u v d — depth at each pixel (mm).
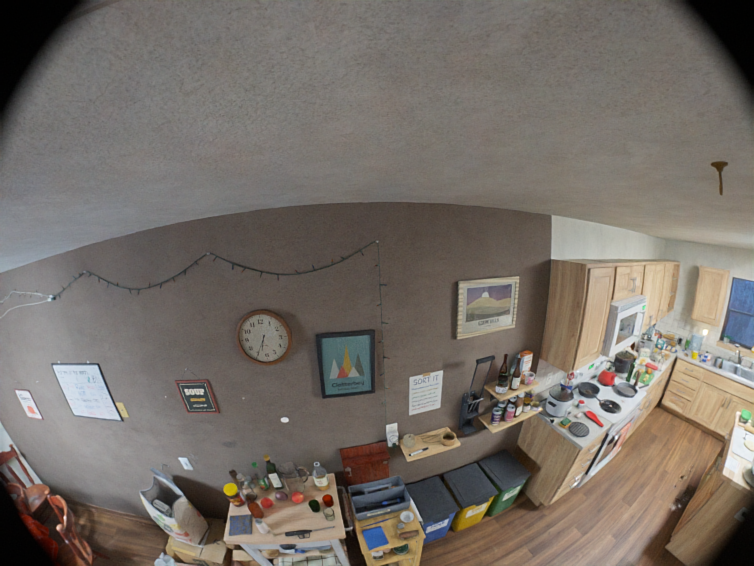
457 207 1261
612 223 1459
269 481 1223
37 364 666
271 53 135
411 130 339
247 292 1077
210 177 435
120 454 973
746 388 861
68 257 702
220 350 1090
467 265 1346
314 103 237
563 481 1328
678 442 1415
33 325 635
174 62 103
